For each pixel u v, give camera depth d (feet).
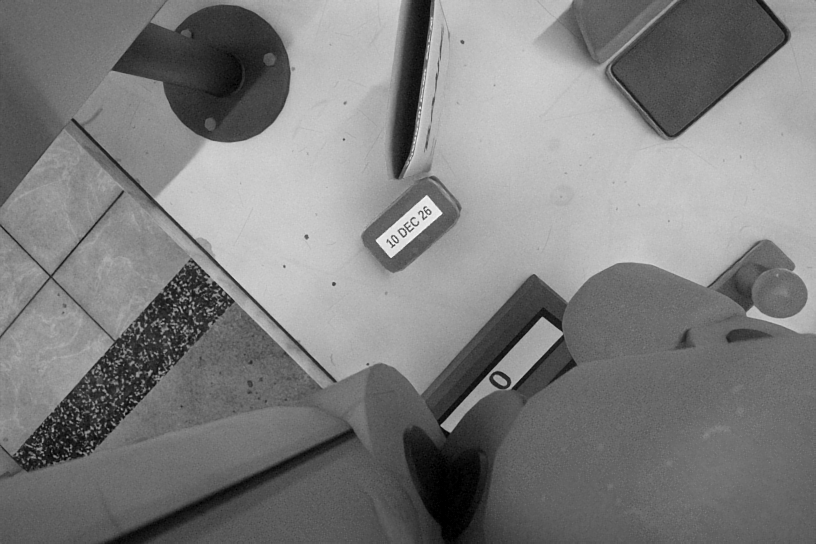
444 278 1.505
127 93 1.542
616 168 1.424
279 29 1.476
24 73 0.701
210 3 1.488
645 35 1.374
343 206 1.512
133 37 0.815
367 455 0.166
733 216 1.406
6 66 0.669
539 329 1.399
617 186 1.428
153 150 1.552
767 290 1.231
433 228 1.274
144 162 1.559
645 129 1.405
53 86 0.761
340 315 1.549
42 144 0.840
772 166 1.383
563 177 1.440
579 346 0.418
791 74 1.354
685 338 0.366
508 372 1.427
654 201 1.423
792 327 1.422
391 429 0.187
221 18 1.471
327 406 0.187
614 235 1.443
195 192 1.553
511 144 1.445
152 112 1.540
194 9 1.494
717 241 1.418
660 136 1.403
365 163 1.492
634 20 1.347
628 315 0.392
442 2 1.423
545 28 1.403
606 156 1.423
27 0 0.620
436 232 1.277
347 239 1.522
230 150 1.528
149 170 1.560
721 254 1.420
